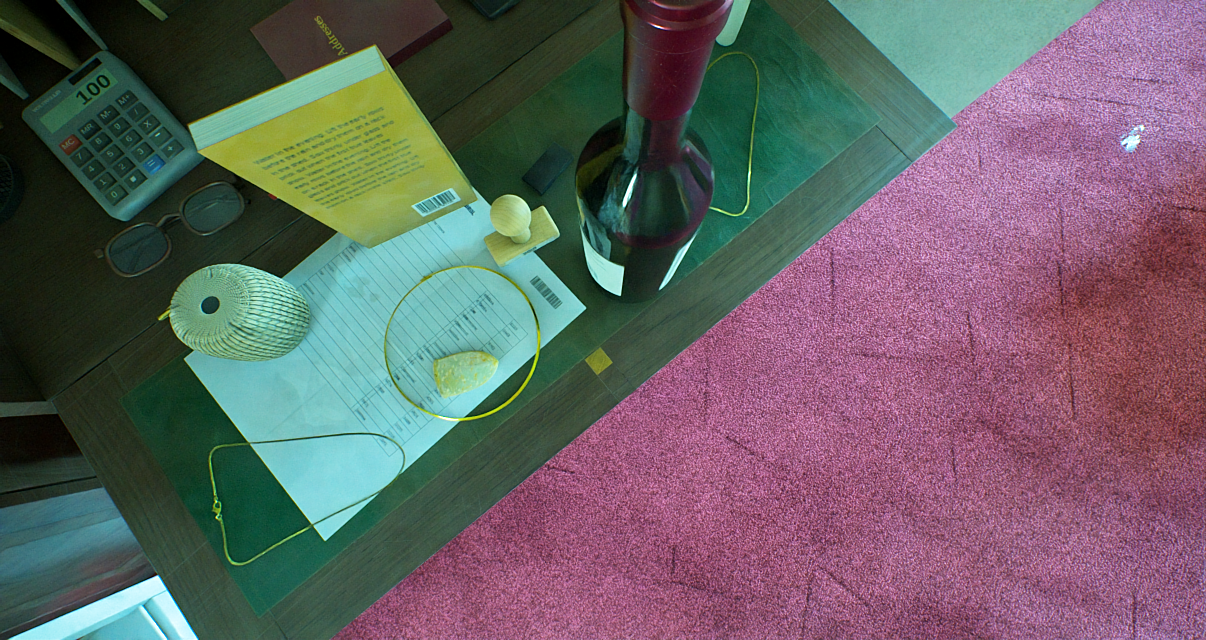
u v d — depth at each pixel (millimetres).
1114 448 1084
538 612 1057
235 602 379
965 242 1165
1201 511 1060
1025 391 1107
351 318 411
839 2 829
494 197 425
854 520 1072
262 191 431
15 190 428
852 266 1161
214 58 453
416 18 439
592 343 404
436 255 418
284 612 377
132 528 389
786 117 432
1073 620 1031
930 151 1203
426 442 394
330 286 416
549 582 1066
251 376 405
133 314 416
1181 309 1129
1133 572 1044
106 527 729
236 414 400
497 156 431
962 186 1187
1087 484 1073
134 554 913
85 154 421
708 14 119
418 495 388
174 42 457
